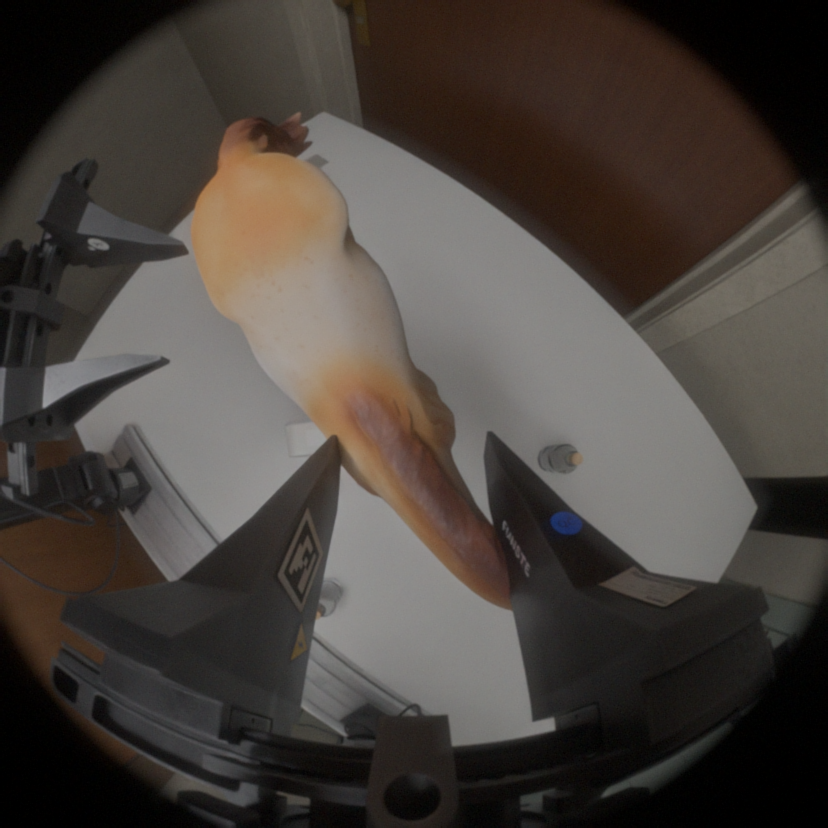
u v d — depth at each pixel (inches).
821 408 10.42
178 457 20.19
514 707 17.56
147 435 20.41
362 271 3.84
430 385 5.03
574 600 2.01
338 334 3.75
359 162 22.93
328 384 3.86
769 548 19.79
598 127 15.87
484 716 17.51
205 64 29.89
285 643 2.49
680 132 11.27
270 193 3.16
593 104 14.45
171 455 20.21
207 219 3.29
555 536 2.49
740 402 18.26
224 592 2.01
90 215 3.60
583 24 8.95
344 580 19.13
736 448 21.27
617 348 20.71
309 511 3.10
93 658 14.04
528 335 20.87
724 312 14.87
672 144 12.50
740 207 11.52
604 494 19.51
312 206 3.23
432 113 25.53
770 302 11.33
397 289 21.36
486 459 4.04
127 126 31.79
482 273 21.45
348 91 27.32
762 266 10.25
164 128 38.73
